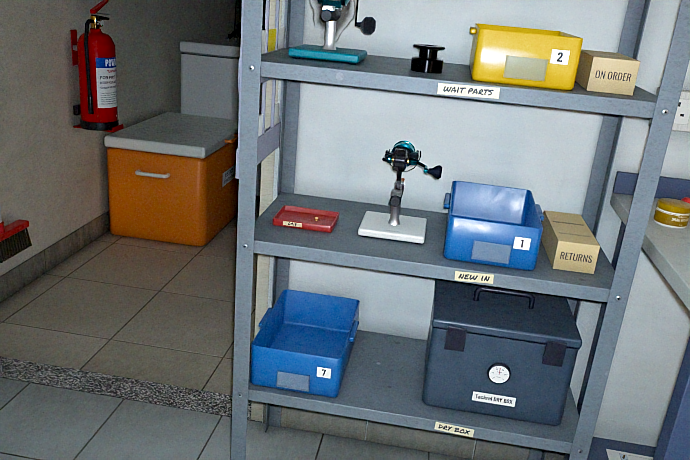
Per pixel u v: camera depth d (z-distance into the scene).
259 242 1.319
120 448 1.744
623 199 1.465
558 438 1.369
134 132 3.086
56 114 2.623
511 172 1.547
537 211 1.358
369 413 1.411
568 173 1.527
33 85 2.452
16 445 1.721
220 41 3.715
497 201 1.533
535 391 1.384
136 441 1.775
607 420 1.720
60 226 2.760
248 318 1.377
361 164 1.597
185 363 2.151
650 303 1.598
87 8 2.743
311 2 1.491
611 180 1.517
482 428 1.381
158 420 1.866
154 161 2.976
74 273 2.709
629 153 1.491
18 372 2.025
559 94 1.137
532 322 1.387
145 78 3.358
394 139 1.564
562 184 1.537
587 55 1.237
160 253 2.976
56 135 2.643
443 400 1.426
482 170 1.556
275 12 1.515
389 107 1.541
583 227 1.382
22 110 2.407
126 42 3.112
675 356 1.633
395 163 1.350
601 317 1.574
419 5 1.457
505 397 1.399
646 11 1.356
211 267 2.879
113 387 1.993
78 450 1.723
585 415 1.328
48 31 2.499
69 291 2.556
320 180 1.627
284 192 1.638
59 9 2.550
